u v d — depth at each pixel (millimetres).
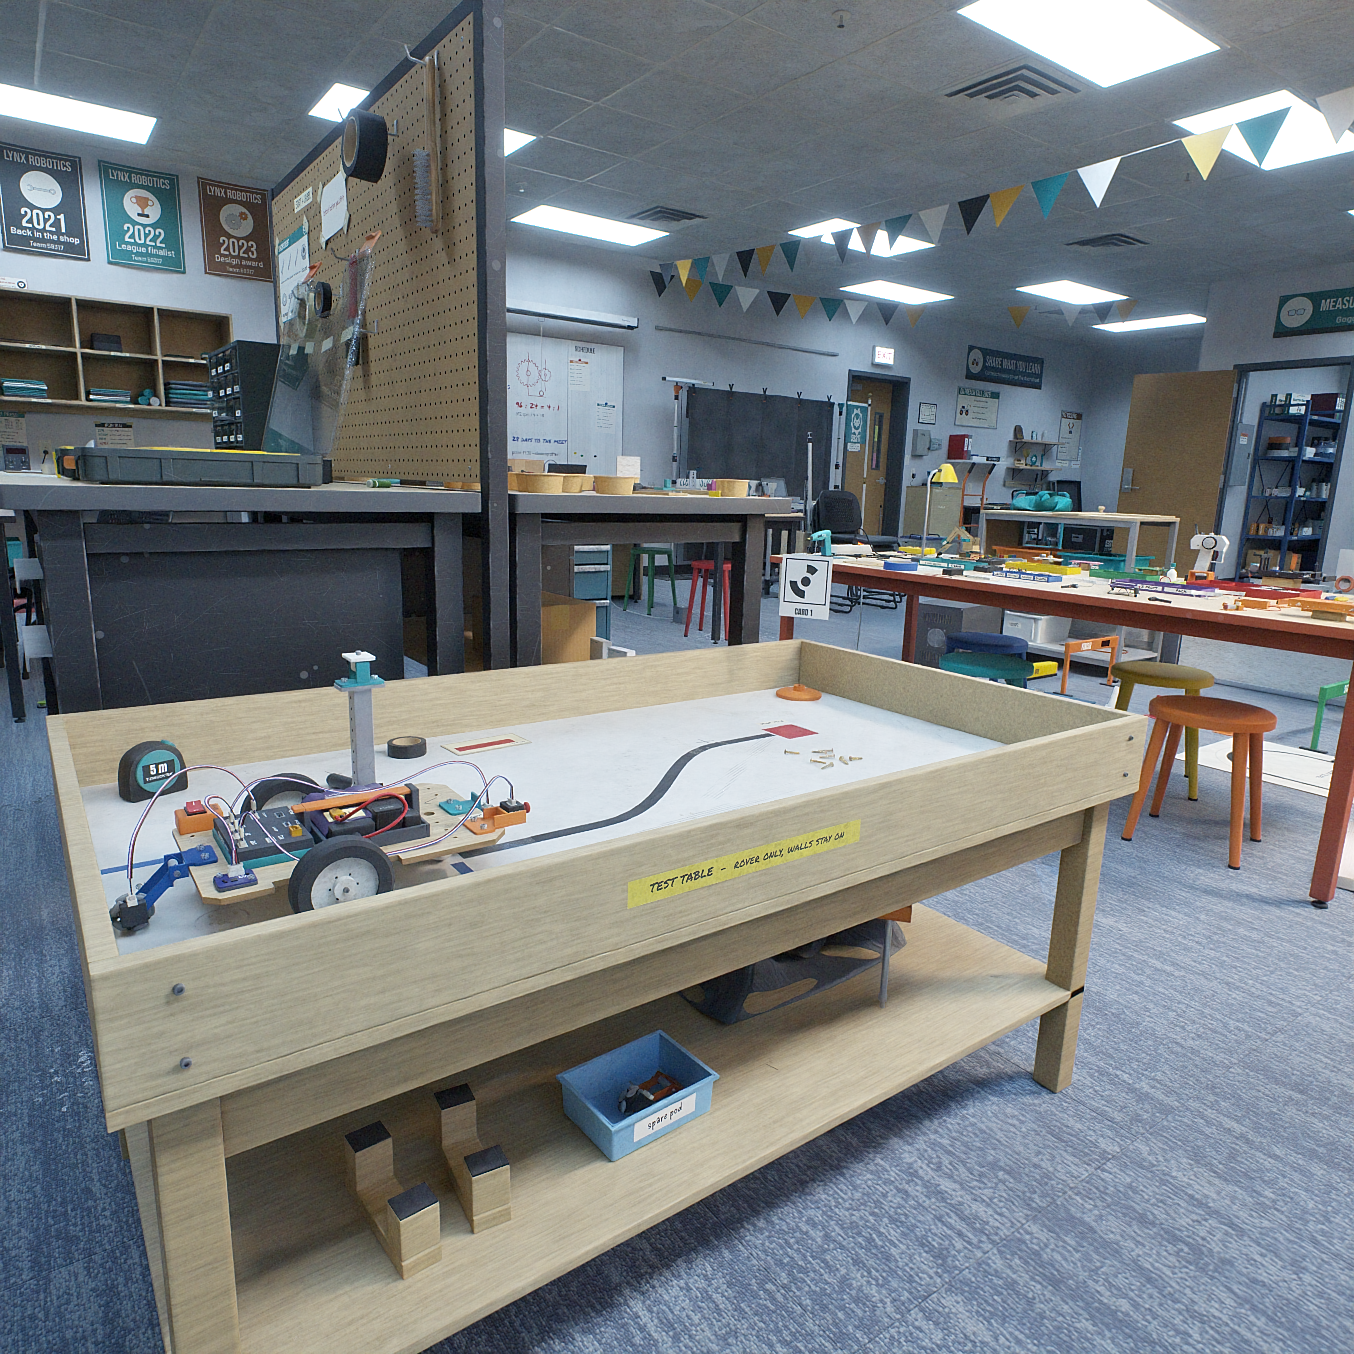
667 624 6002
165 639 1362
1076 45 4092
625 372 8399
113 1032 589
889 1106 1402
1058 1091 1444
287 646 1466
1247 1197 1242
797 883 950
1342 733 2054
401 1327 818
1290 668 4397
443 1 3900
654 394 8625
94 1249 1102
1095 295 9248
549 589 2576
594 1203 965
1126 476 9140
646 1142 1050
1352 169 5531
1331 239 7026
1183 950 1912
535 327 7806
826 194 6327
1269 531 9459
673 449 8579
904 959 1484
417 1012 716
